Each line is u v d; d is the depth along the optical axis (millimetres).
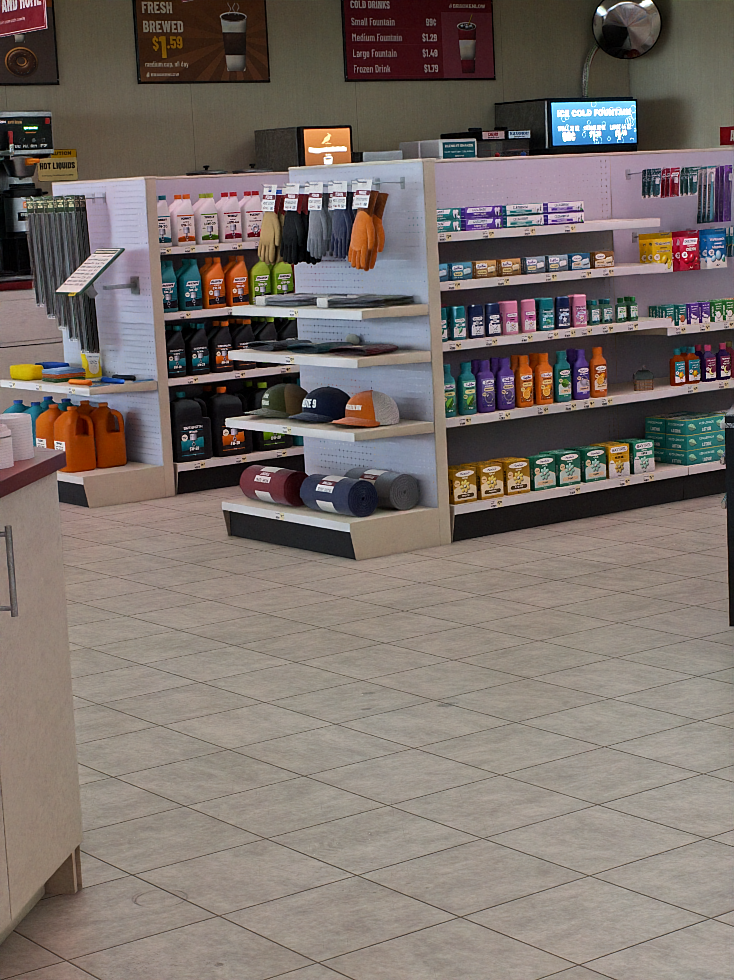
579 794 4441
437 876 3960
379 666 5715
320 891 3908
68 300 9263
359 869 4023
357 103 12973
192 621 6442
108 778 4741
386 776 4647
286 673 5686
